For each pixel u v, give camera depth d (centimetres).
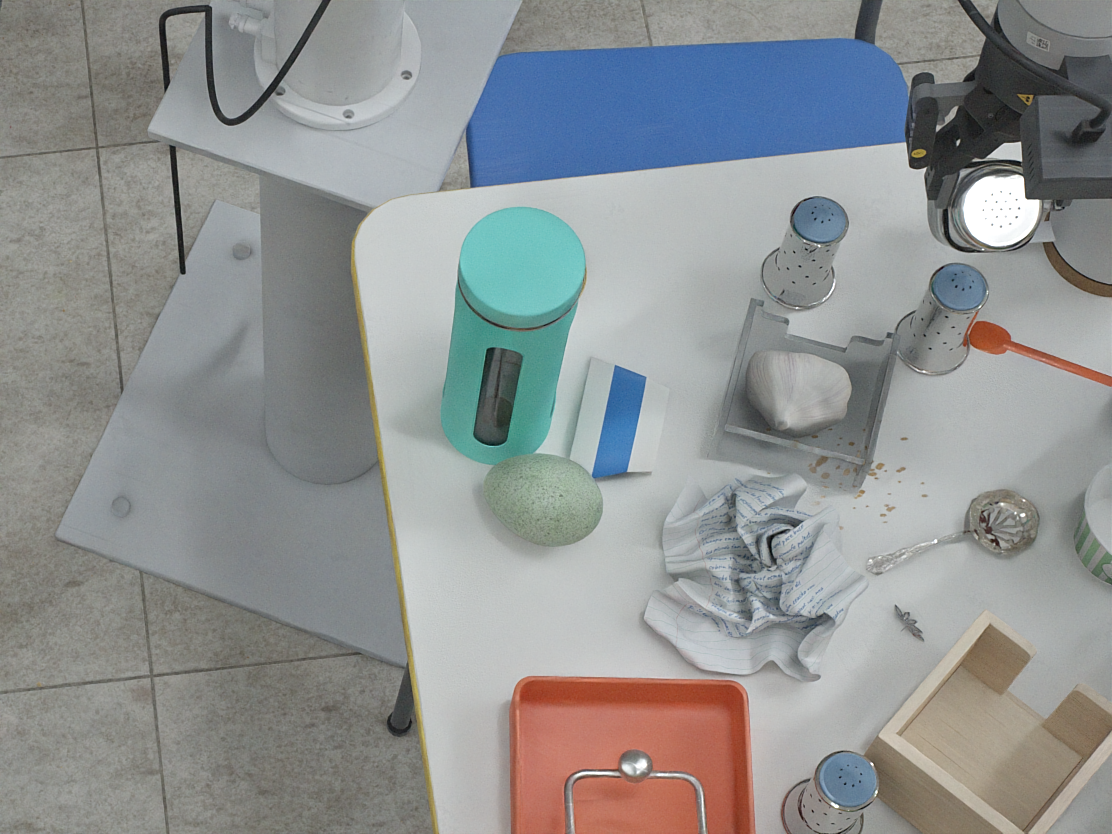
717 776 154.7
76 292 253.9
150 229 256.6
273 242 204.3
